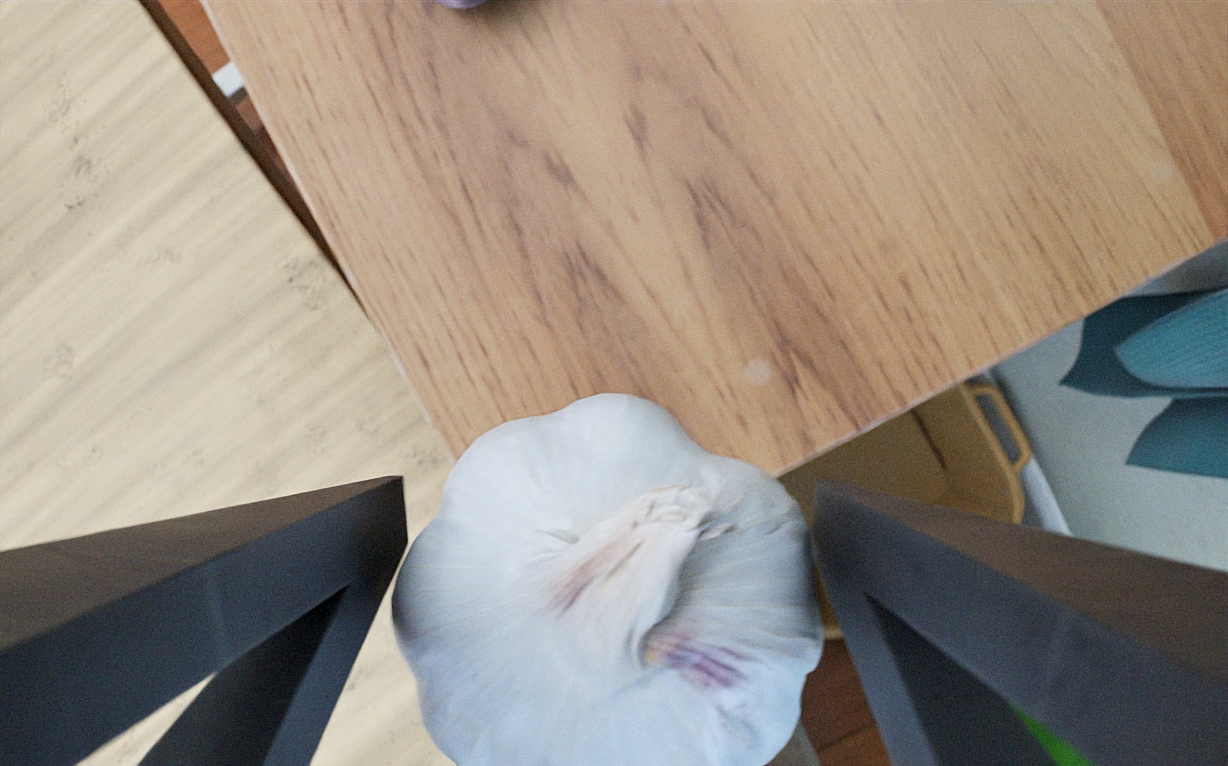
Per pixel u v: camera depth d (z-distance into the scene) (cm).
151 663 6.0
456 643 9.0
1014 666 6.4
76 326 42.5
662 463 9.8
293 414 42.6
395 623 9.8
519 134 35.9
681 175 35.8
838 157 35.6
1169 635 5.0
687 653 8.6
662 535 7.9
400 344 36.6
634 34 35.5
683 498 8.2
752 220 35.9
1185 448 54.3
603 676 8.3
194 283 42.2
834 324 36.1
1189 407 56.7
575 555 8.3
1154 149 35.3
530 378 36.5
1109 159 35.3
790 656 9.3
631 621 8.1
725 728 9.0
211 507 43.0
